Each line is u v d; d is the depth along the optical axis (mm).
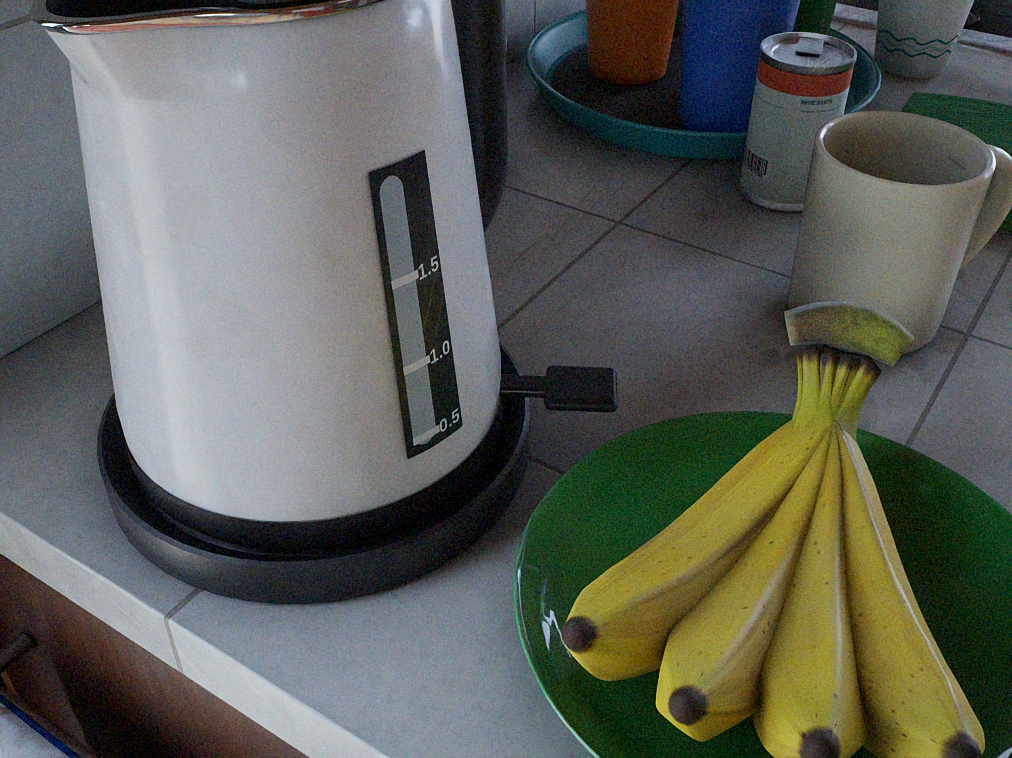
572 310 549
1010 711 349
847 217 479
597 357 517
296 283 333
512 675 372
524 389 434
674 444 444
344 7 298
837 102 593
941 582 396
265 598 392
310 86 303
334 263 333
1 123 468
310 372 351
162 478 393
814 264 507
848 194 473
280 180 315
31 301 515
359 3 300
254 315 337
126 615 411
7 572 492
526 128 718
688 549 355
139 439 391
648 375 506
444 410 387
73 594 432
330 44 301
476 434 413
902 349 397
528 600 374
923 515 419
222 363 348
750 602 333
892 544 372
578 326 537
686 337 531
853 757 340
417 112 330
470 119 473
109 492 410
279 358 346
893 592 339
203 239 324
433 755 347
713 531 364
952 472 425
